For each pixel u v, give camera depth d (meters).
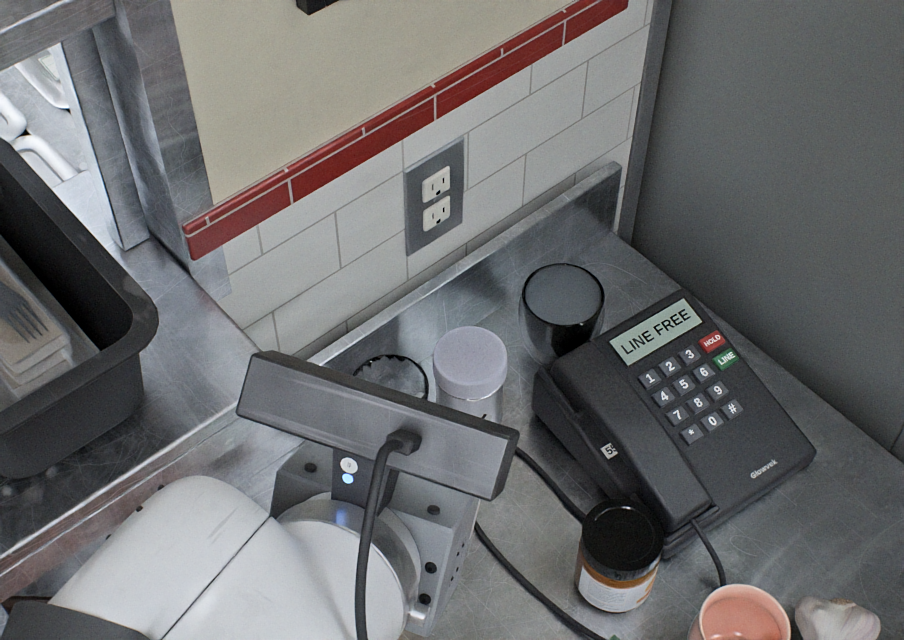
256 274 1.067
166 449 0.904
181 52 0.858
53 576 1.080
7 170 0.935
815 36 1.133
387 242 1.171
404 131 1.069
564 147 1.281
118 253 1.017
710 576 1.138
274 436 1.182
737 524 1.171
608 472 1.157
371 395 0.556
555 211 1.279
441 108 1.084
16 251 1.009
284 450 1.210
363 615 0.499
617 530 1.072
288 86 0.950
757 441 1.189
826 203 1.235
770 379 1.272
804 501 1.186
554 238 1.313
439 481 0.550
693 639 1.047
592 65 1.220
